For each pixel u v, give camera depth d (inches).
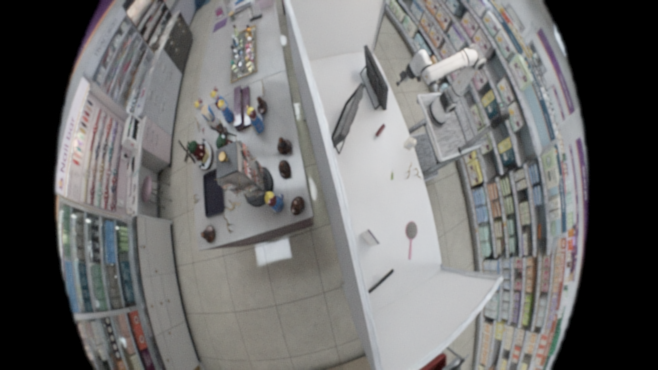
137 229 43.61
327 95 51.23
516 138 36.26
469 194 71.21
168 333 45.05
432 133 41.57
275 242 73.64
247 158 28.47
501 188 48.86
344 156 47.84
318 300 69.55
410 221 44.40
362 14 40.57
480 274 25.11
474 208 68.63
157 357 32.15
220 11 51.62
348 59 54.15
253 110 36.37
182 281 68.61
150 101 55.90
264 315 67.88
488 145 54.16
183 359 46.99
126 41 26.87
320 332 66.92
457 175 79.40
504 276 45.67
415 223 44.27
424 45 77.96
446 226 74.63
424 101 43.09
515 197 39.23
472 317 17.59
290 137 42.77
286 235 74.20
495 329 45.15
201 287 68.79
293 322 67.64
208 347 62.73
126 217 38.40
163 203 75.78
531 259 27.20
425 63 23.22
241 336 65.41
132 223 42.45
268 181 40.26
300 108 84.52
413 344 22.40
